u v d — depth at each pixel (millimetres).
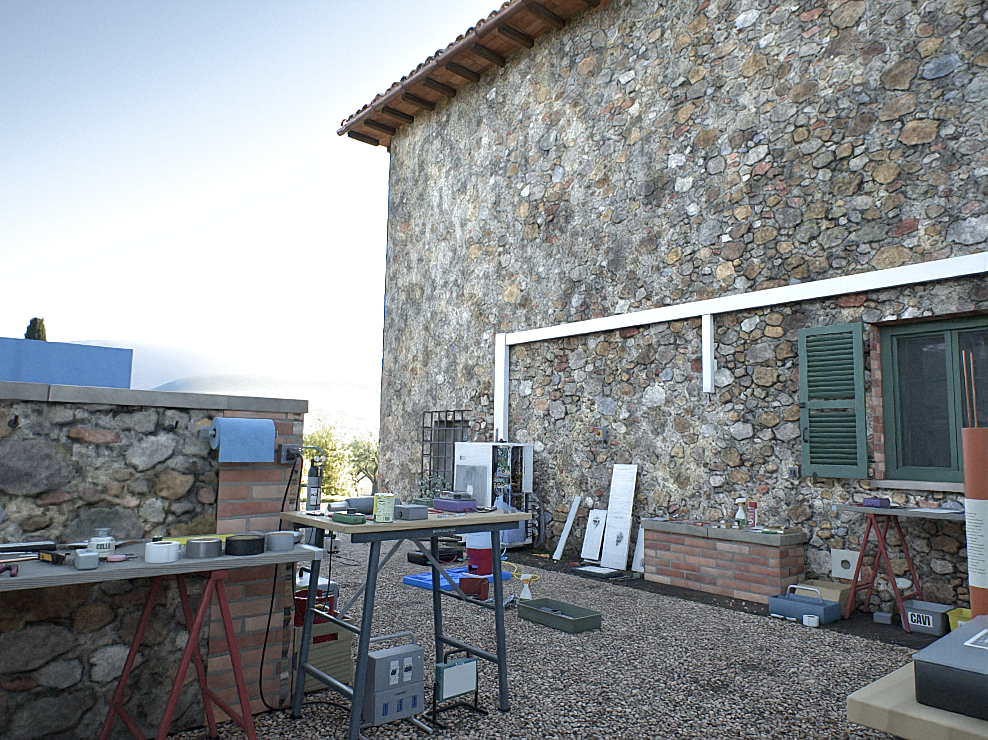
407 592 5082
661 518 5766
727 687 3194
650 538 5726
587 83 7352
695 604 4849
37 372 2751
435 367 9097
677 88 6413
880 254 4895
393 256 10185
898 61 4924
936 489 4473
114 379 2938
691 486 5948
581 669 3384
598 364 6889
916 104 4804
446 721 2736
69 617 2391
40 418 2366
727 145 5952
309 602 2787
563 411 7185
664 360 6261
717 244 5942
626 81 6910
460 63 8633
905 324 4881
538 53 8010
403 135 10256
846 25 5223
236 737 2550
